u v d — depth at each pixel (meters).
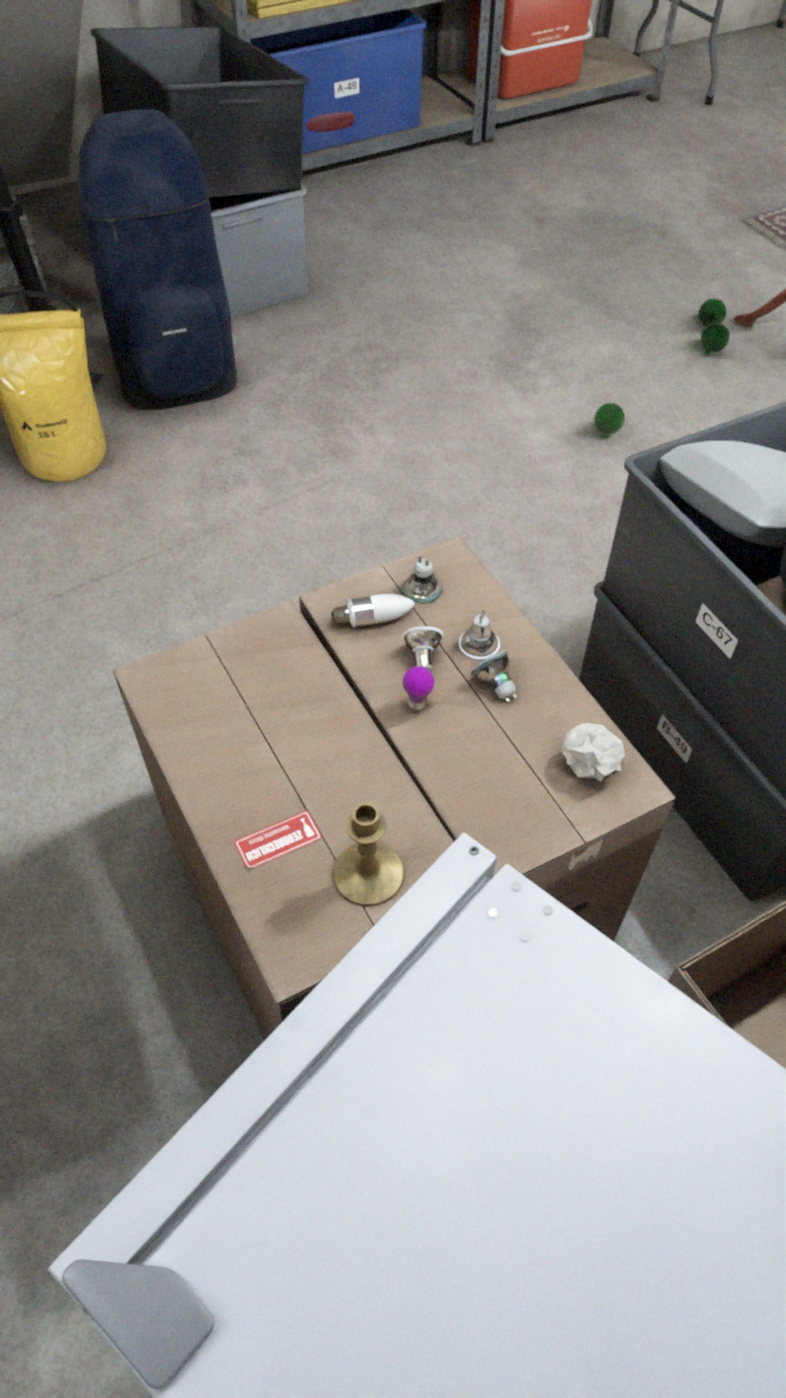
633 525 1.721
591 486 2.528
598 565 2.358
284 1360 0.686
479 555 2.376
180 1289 0.703
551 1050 0.816
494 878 0.910
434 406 2.723
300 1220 0.739
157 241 2.353
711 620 1.617
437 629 1.462
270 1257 0.724
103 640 2.206
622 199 3.430
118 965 1.752
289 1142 0.772
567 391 2.768
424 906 0.893
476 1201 0.747
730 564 1.517
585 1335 0.696
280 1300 0.708
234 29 3.025
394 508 2.474
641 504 1.676
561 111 3.847
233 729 1.412
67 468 2.475
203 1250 0.727
